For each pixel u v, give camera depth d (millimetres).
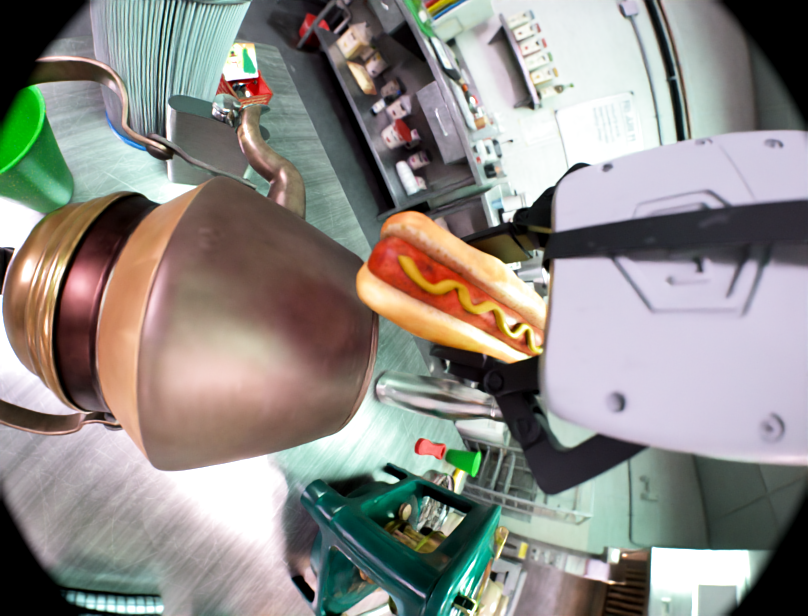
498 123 1254
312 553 199
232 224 71
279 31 803
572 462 50
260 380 75
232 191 79
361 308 129
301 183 153
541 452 60
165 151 69
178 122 93
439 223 1781
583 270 53
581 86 856
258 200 93
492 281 105
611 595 590
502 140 1396
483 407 276
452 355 103
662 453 1321
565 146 1173
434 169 1829
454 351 103
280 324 82
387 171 1392
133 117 79
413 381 353
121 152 97
